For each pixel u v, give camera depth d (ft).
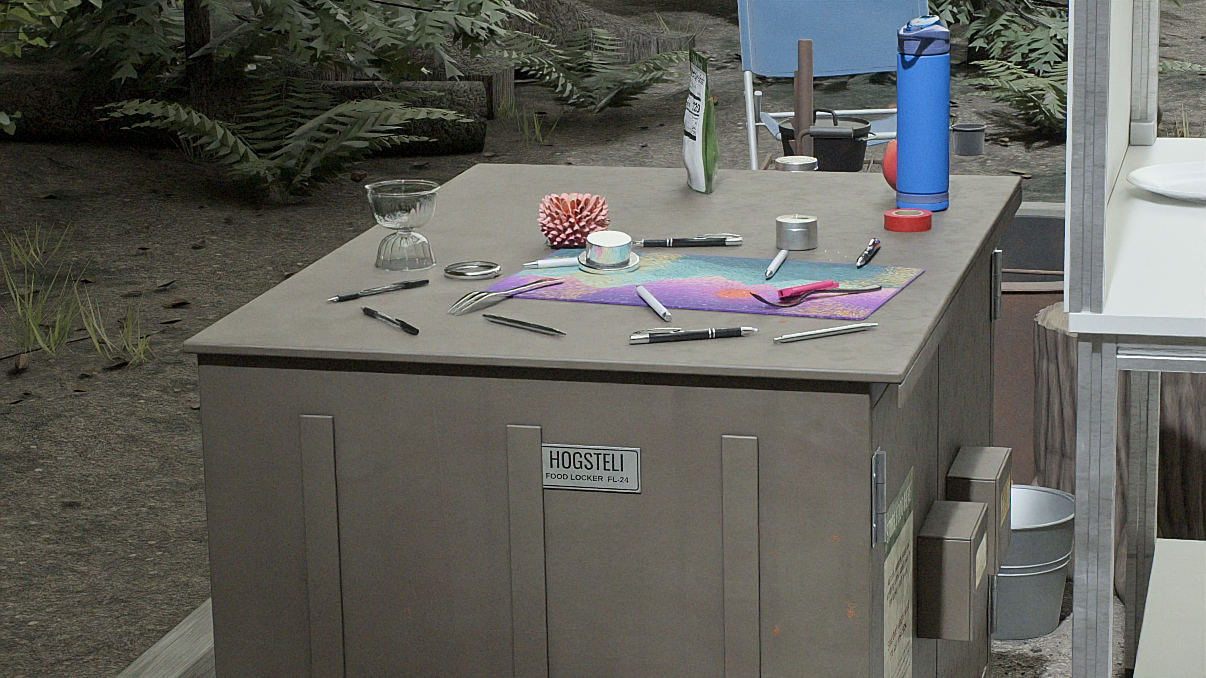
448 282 11.163
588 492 10.070
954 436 11.997
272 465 10.363
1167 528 16.670
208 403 10.370
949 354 11.736
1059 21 33.390
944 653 11.951
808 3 25.583
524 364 9.975
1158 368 11.051
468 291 10.998
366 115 27.920
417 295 10.950
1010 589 15.930
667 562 10.056
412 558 10.308
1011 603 15.962
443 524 10.244
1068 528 15.968
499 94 33.138
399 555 10.318
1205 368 11.007
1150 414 15.023
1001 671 15.571
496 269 11.230
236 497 10.432
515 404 10.062
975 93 30.857
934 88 12.169
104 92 29.866
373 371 10.172
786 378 9.743
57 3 24.364
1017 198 12.932
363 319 10.576
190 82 30.201
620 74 31.373
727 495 9.921
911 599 10.913
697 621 10.080
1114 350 11.076
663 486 9.992
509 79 33.466
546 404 10.032
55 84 29.978
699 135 12.785
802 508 9.879
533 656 10.259
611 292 10.880
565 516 10.115
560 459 10.061
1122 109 14.031
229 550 10.491
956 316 11.908
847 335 10.158
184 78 30.456
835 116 21.404
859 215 12.278
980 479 11.748
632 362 9.872
